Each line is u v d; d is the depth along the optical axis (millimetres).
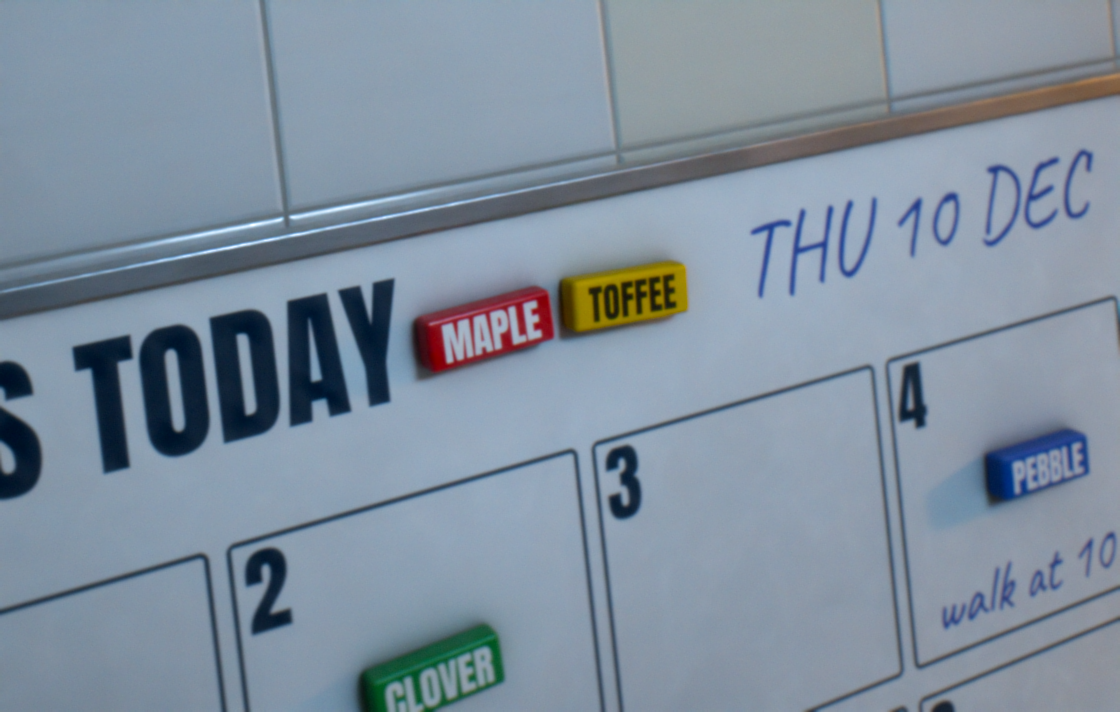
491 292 637
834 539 714
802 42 725
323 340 604
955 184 748
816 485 710
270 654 593
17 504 552
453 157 644
